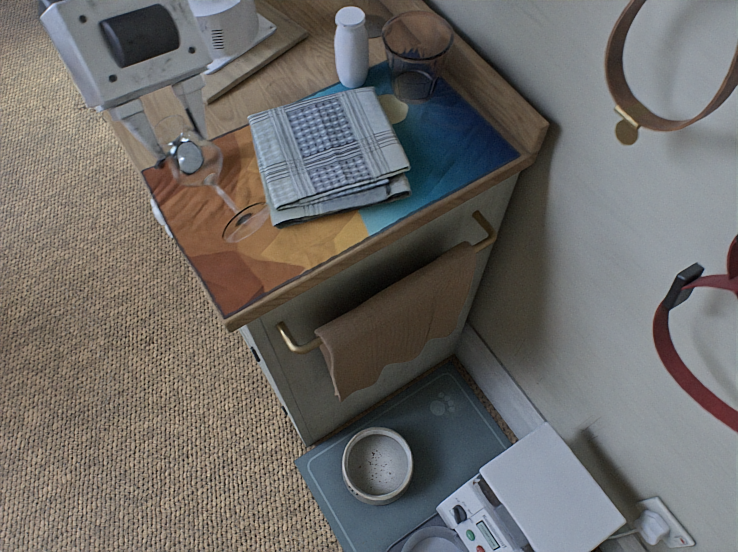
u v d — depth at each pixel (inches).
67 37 17.94
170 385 55.87
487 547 43.92
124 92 19.06
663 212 25.24
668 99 22.16
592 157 27.41
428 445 53.09
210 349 57.60
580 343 36.86
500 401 52.68
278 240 26.75
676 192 24.06
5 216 64.97
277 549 49.18
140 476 51.93
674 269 26.37
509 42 28.48
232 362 56.97
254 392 55.56
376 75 31.71
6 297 60.25
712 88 20.36
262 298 25.39
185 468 52.26
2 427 53.96
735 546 33.08
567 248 32.90
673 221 24.99
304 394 40.65
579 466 38.31
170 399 55.23
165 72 19.82
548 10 25.22
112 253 62.75
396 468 51.76
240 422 54.21
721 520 33.00
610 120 25.26
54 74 75.34
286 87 31.33
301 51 32.63
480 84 29.86
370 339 30.88
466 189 28.19
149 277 61.38
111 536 49.63
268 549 49.18
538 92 28.45
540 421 48.09
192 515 50.42
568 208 30.98
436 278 30.44
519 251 37.80
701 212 23.45
